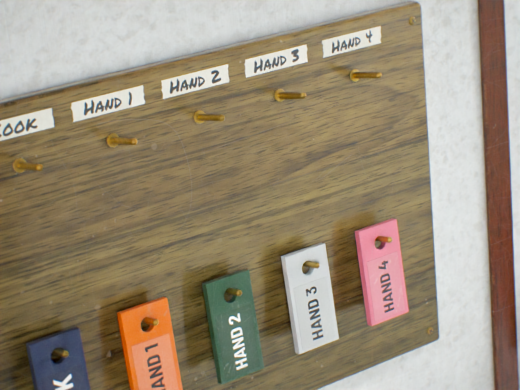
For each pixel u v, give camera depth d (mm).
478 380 1504
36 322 1166
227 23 1236
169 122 1202
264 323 1303
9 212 1133
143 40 1192
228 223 1258
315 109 1289
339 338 1359
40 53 1140
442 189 1421
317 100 1288
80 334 1192
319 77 1285
